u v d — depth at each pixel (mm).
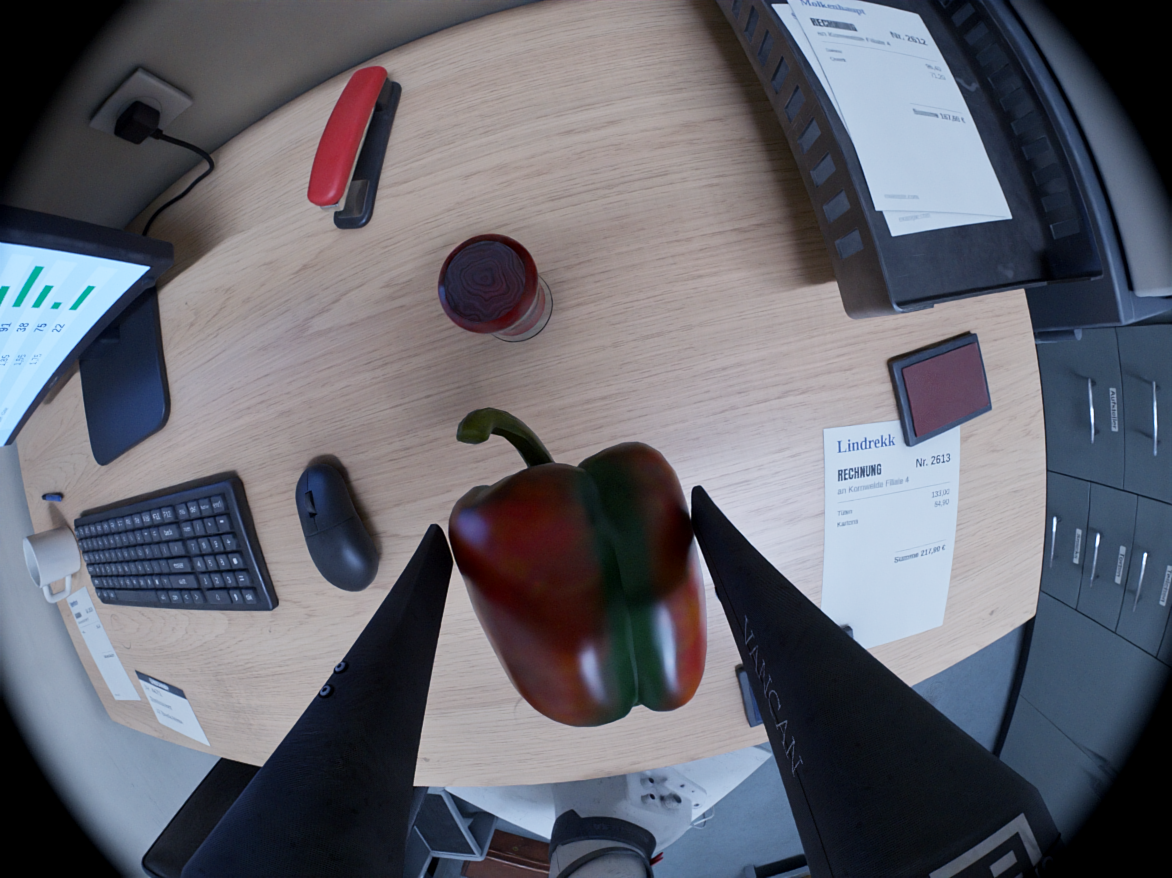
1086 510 758
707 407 345
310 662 396
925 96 234
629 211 331
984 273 251
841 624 357
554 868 369
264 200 345
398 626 95
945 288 256
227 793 444
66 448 402
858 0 226
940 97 233
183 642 414
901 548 346
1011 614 346
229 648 405
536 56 318
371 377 358
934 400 319
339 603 384
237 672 409
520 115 326
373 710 74
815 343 334
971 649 353
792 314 332
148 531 371
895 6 223
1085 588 746
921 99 235
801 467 345
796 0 232
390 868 54
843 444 340
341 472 368
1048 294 333
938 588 348
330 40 277
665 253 334
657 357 343
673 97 317
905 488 341
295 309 355
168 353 370
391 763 71
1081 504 779
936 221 250
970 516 339
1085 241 191
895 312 209
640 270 336
